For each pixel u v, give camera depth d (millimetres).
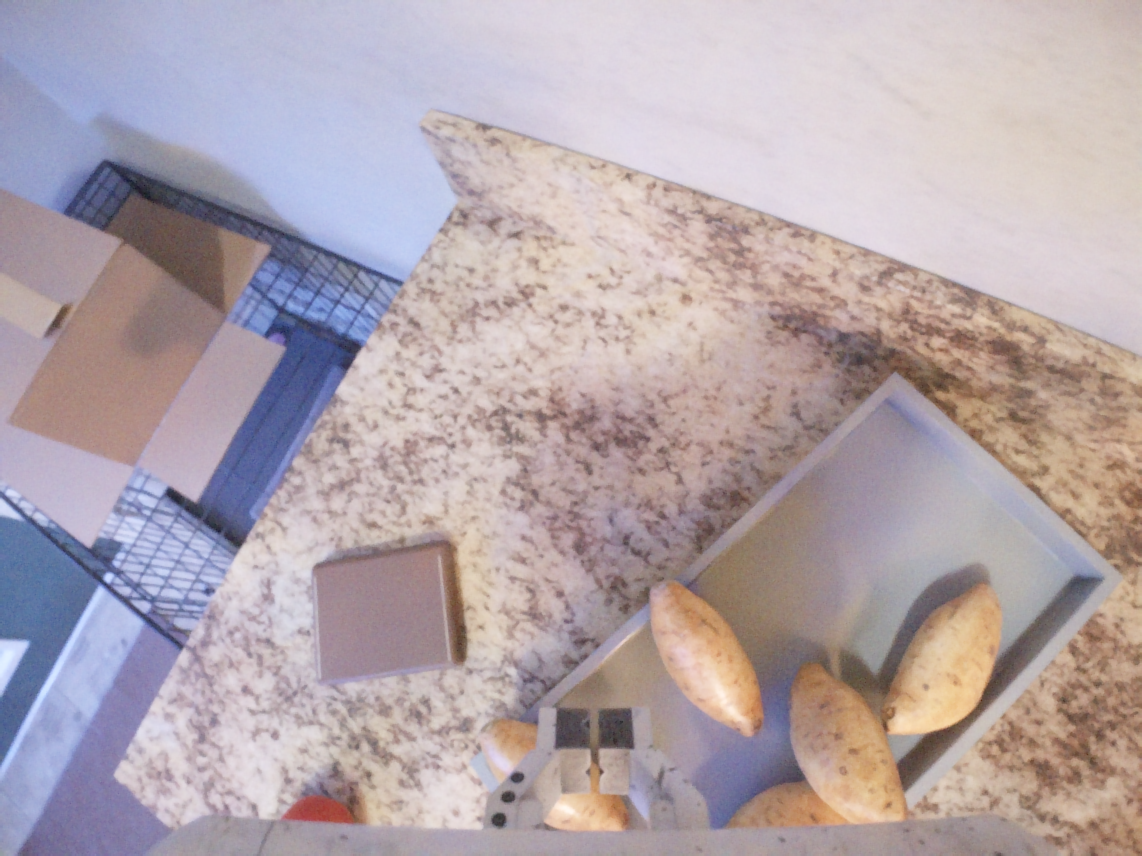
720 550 430
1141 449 408
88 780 1391
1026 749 391
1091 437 428
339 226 901
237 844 130
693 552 467
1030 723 396
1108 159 266
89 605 1533
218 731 483
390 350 560
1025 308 382
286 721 477
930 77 279
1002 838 125
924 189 342
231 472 859
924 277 396
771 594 443
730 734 420
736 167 404
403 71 480
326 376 1604
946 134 302
